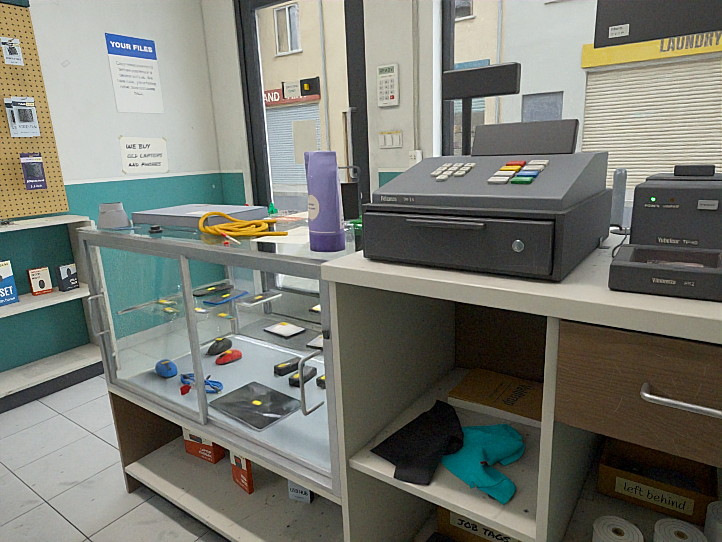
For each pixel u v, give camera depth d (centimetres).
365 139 269.2
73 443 203.7
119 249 138.1
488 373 133.0
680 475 100.1
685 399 60.3
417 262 85.3
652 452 108.4
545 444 74.4
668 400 58.2
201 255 115.0
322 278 91.0
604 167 94.4
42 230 257.5
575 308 65.1
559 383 69.2
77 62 262.3
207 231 128.6
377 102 258.1
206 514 145.5
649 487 95.2
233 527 140.0
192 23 314.6
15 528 158.3
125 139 287.7
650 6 185.2
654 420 63.0
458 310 138.6
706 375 58.4
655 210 81.8
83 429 213.8
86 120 269.1
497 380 128.9
